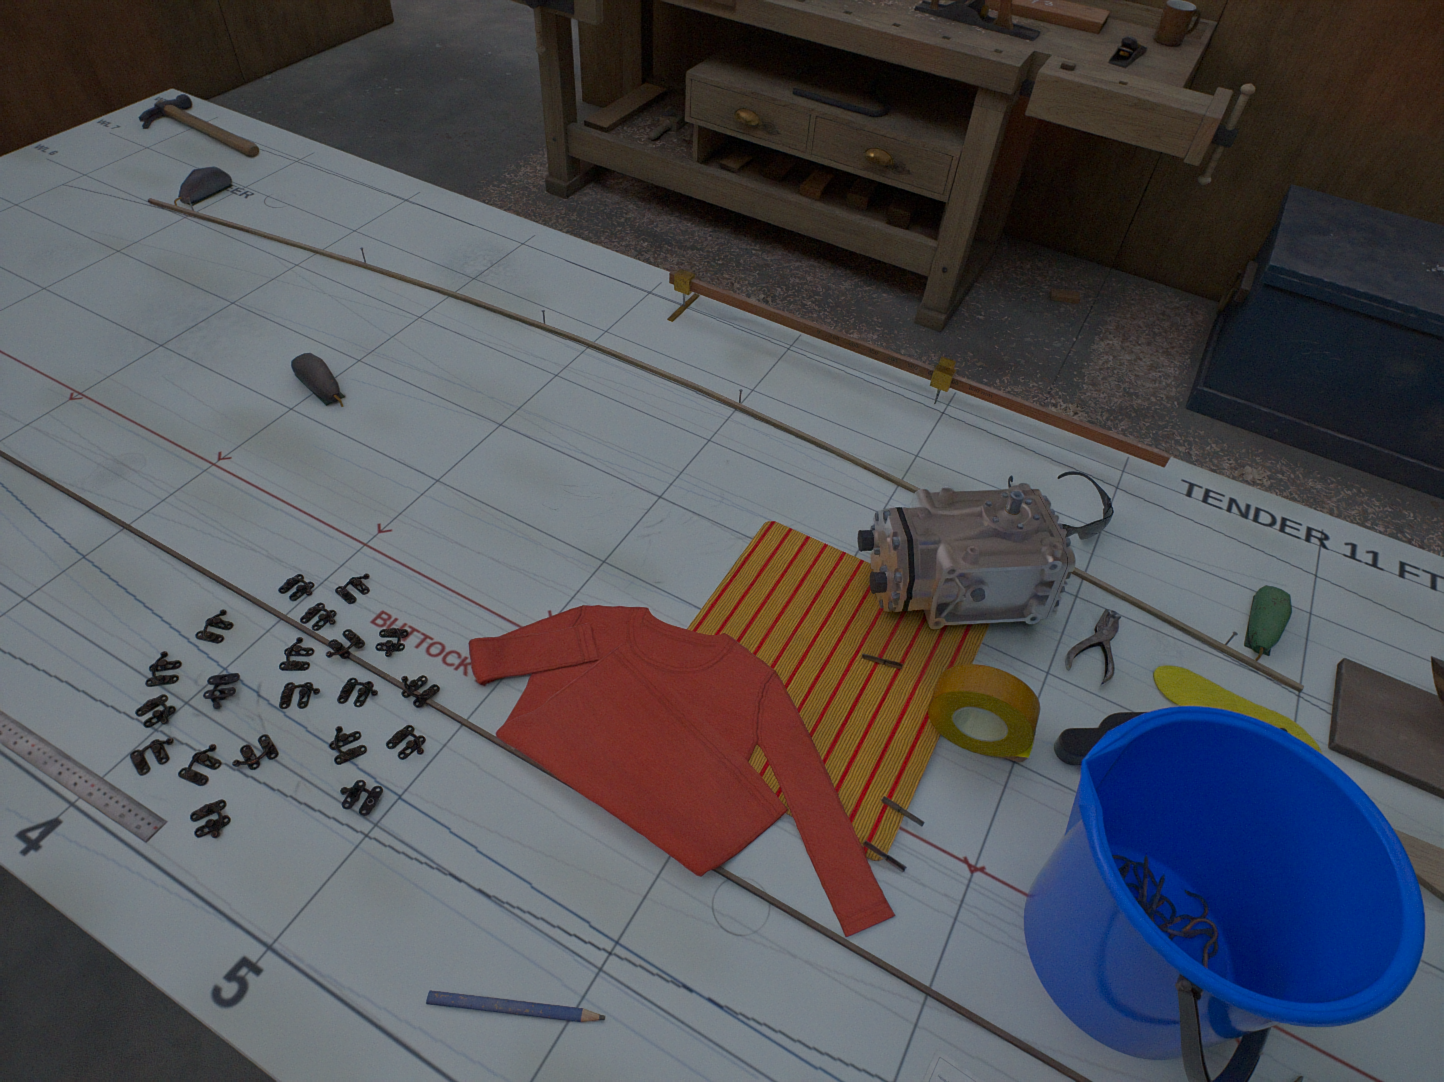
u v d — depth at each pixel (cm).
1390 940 72.8
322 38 421.3
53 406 140.8
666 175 322.1
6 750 103.0
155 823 98.3
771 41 310.8
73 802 99.5
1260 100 280.2
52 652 111.8
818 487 138.5
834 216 299.5
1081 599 126.8
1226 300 276.6
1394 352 245.5
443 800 102.0
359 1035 86.1
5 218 174.5
